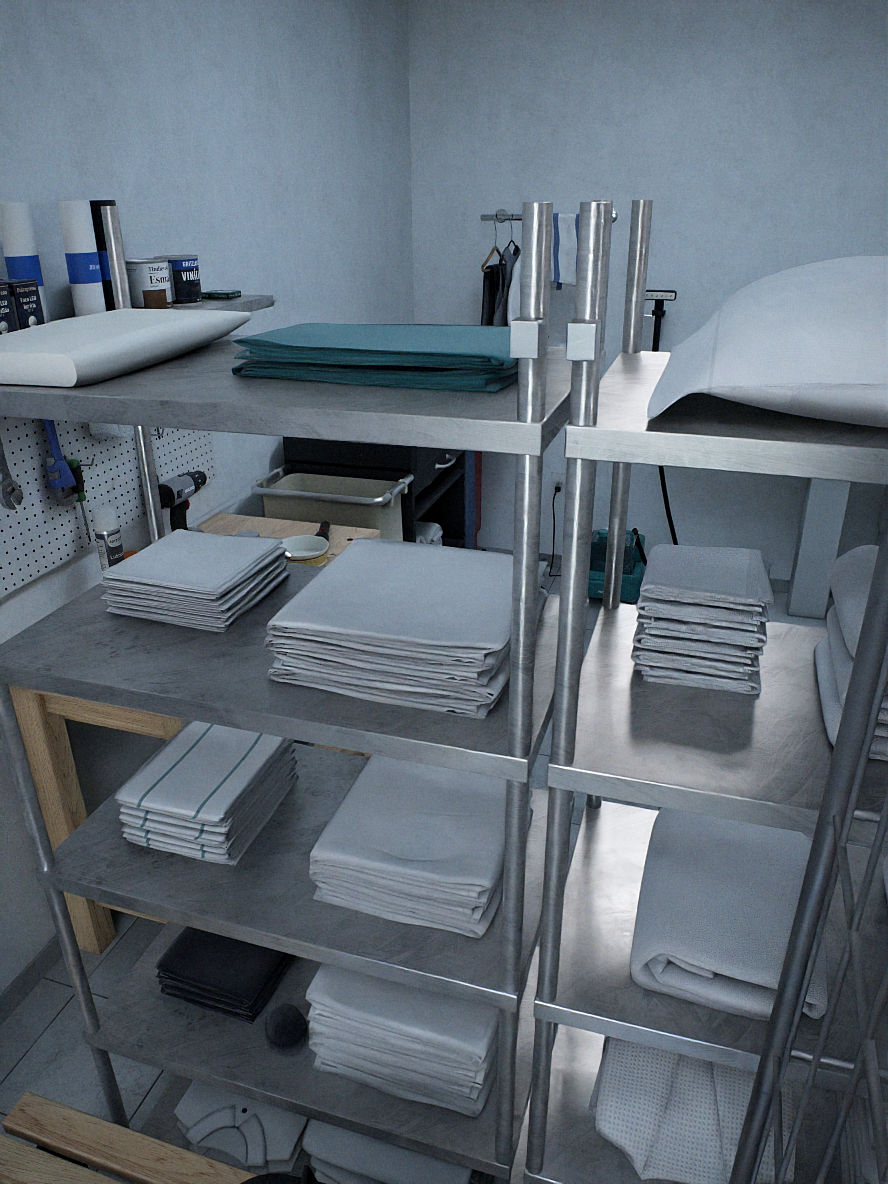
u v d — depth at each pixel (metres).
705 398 0.842
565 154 3.686
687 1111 1.238
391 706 1.003
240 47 2.486
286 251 2.907
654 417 0.772
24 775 1.189
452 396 0.857
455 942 1.136
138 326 1.026
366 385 0.908
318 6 2.894
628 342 1.076
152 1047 1.388
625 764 0.897
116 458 2.162
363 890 1.172
